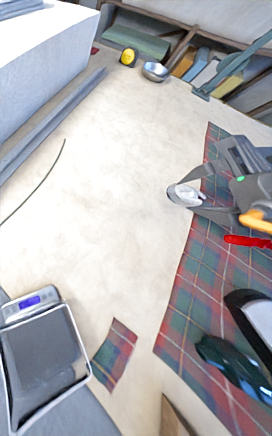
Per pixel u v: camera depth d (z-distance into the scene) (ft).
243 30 2.429
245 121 1.322
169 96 1.454
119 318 0.653
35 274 0.758
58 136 1.185
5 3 0.923
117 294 0.706
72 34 1.013
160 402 0.514
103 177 1.023
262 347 0.554
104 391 0.524
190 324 0.618
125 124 1.252
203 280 0.707
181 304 0.661
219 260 0.750
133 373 0.547
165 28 4.259
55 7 1.125
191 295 0.677
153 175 1.029
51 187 0.990
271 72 3.294
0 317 0.655
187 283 0.706
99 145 1.147
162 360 0.562
